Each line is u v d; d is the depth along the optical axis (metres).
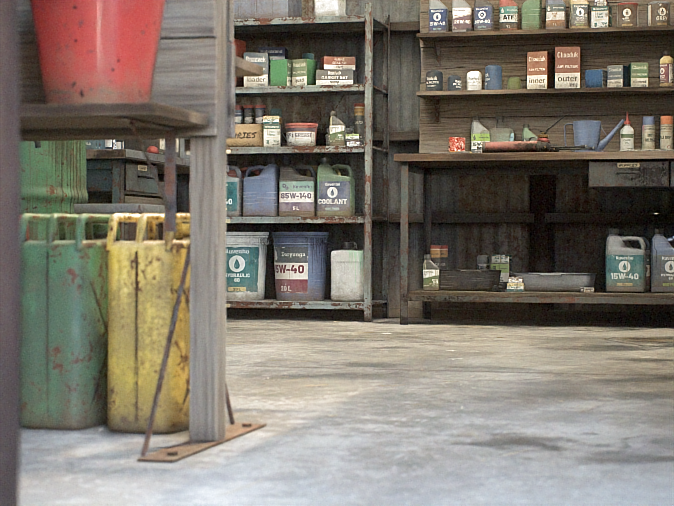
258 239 8.314
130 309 3.271
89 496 2.462
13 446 1.534
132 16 2.866
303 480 2.637
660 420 3.559
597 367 5.098
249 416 3.613
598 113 8.161
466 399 4.028
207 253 3.105
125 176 6.528
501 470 2.761
